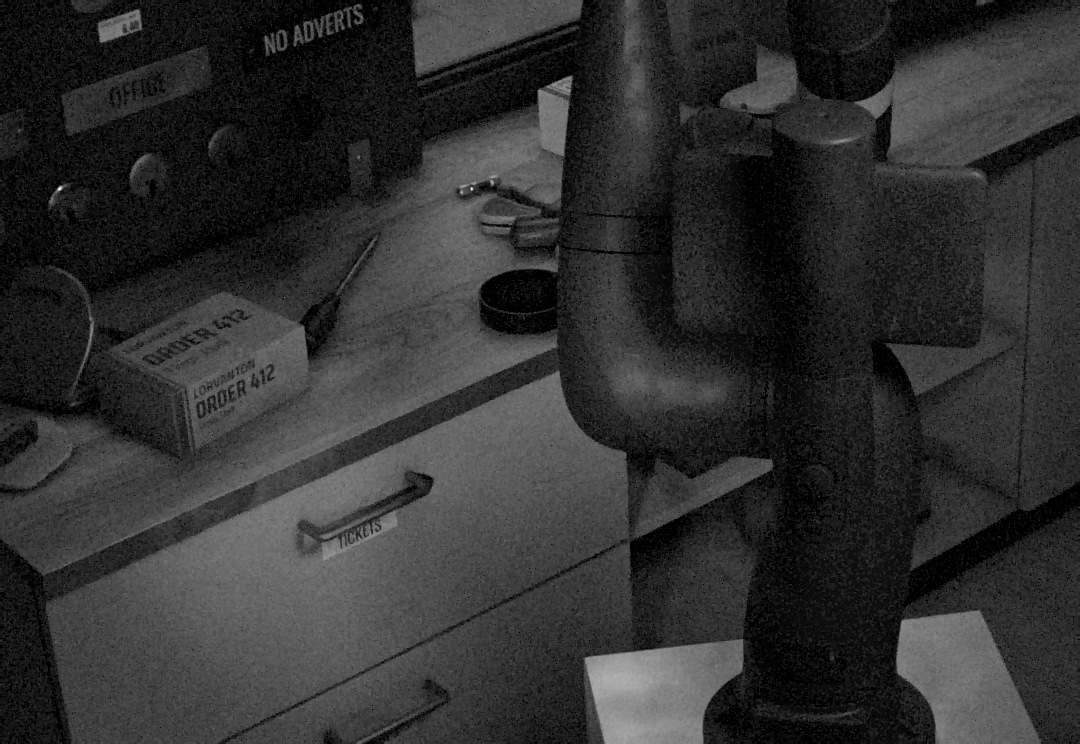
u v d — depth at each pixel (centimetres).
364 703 260.7
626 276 217.7
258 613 246.5
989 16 327.6
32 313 250.5
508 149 298.6
